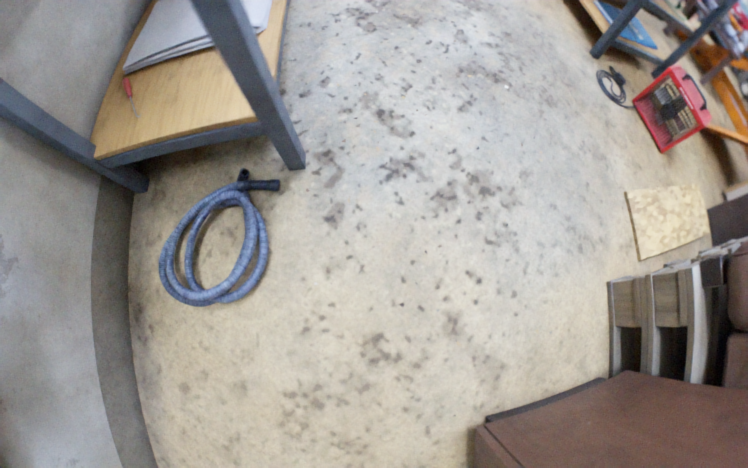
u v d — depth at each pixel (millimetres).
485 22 774
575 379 542
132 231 619
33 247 292
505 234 621
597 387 441
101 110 459
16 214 250
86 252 448
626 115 713
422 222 626
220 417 526
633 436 228
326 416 536
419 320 582
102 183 511
